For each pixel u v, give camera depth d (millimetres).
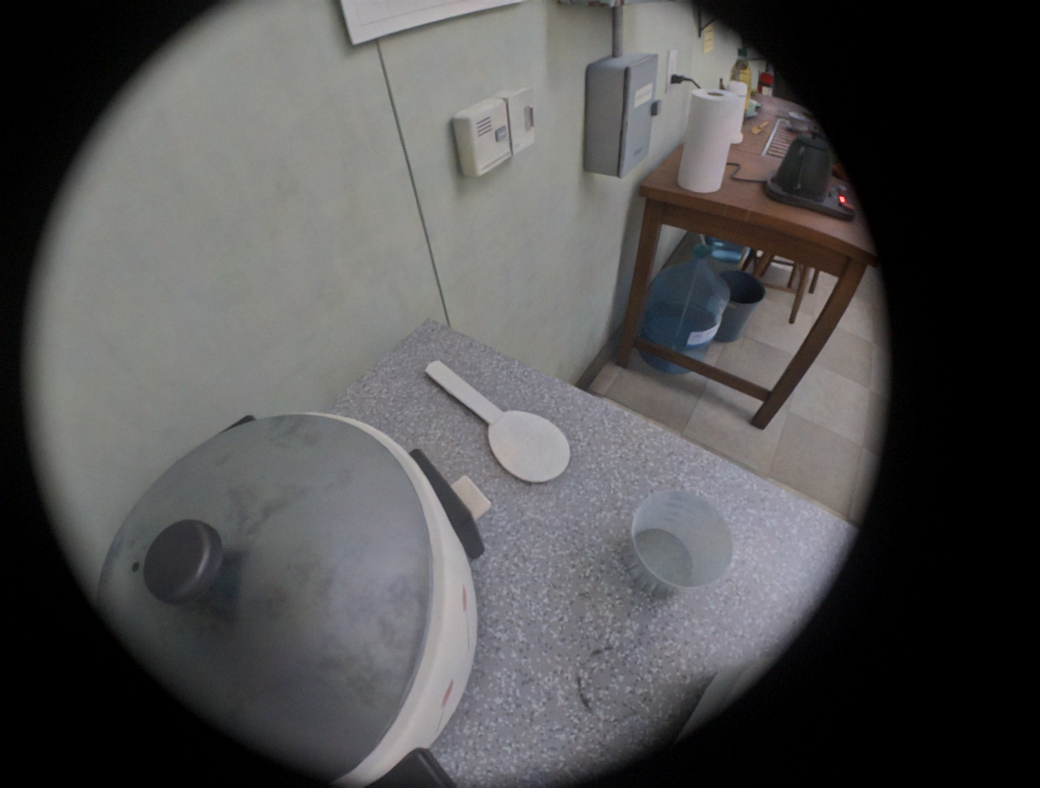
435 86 422
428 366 466
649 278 1204
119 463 325
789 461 1141
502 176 584
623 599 279
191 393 358
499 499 352
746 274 1429
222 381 379
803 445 1163
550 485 352
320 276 419
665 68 892
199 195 295
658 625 261
